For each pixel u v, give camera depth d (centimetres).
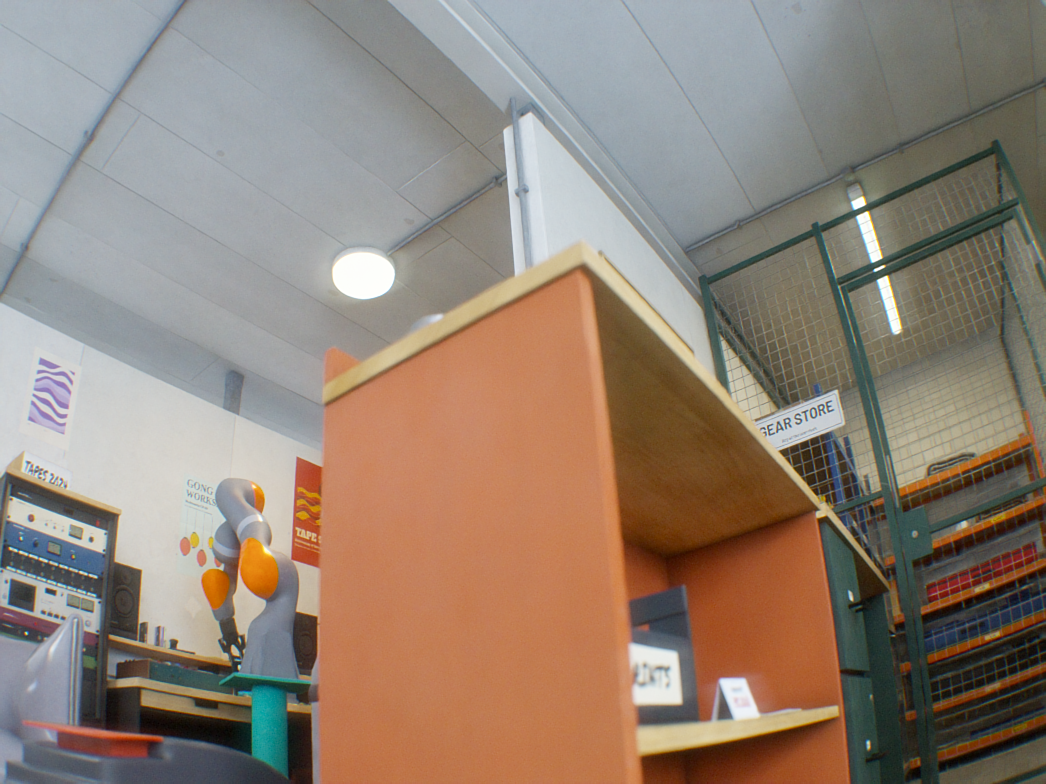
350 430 74.5
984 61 224.1
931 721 214.1
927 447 425.4
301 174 282.8
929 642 354.9
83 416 315.9
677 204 311.4
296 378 422.5
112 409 331.8
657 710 64.2
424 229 315.9
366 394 74.4
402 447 68.4
